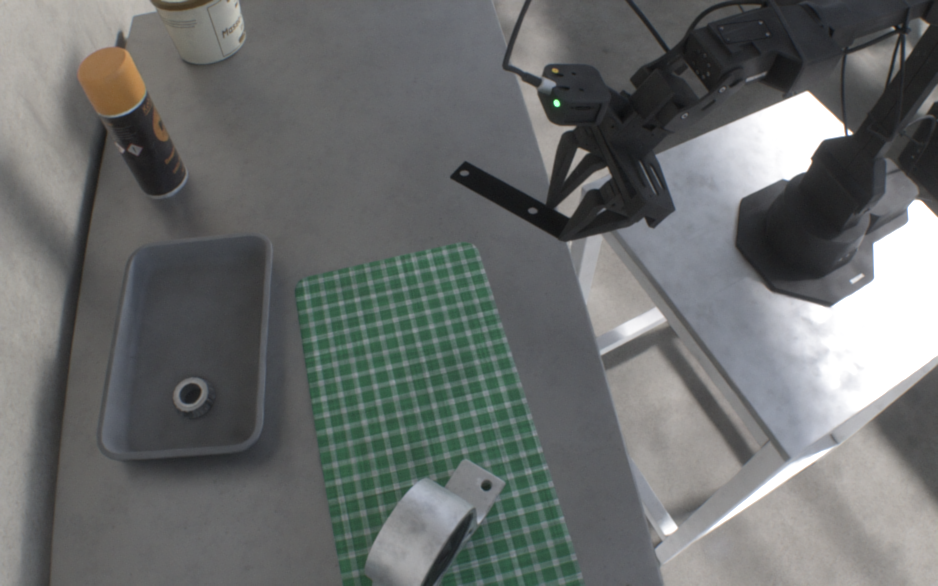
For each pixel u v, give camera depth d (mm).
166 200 866
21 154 728
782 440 804
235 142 916
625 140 573
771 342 872
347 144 909
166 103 961
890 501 1518
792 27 525
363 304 780
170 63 1007
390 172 883
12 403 650
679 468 1576
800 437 805
